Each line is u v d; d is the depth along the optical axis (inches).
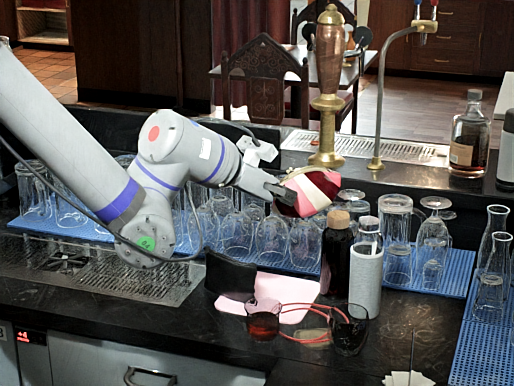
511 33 263.07
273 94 162.65
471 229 84.03
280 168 88.19
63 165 52.22
